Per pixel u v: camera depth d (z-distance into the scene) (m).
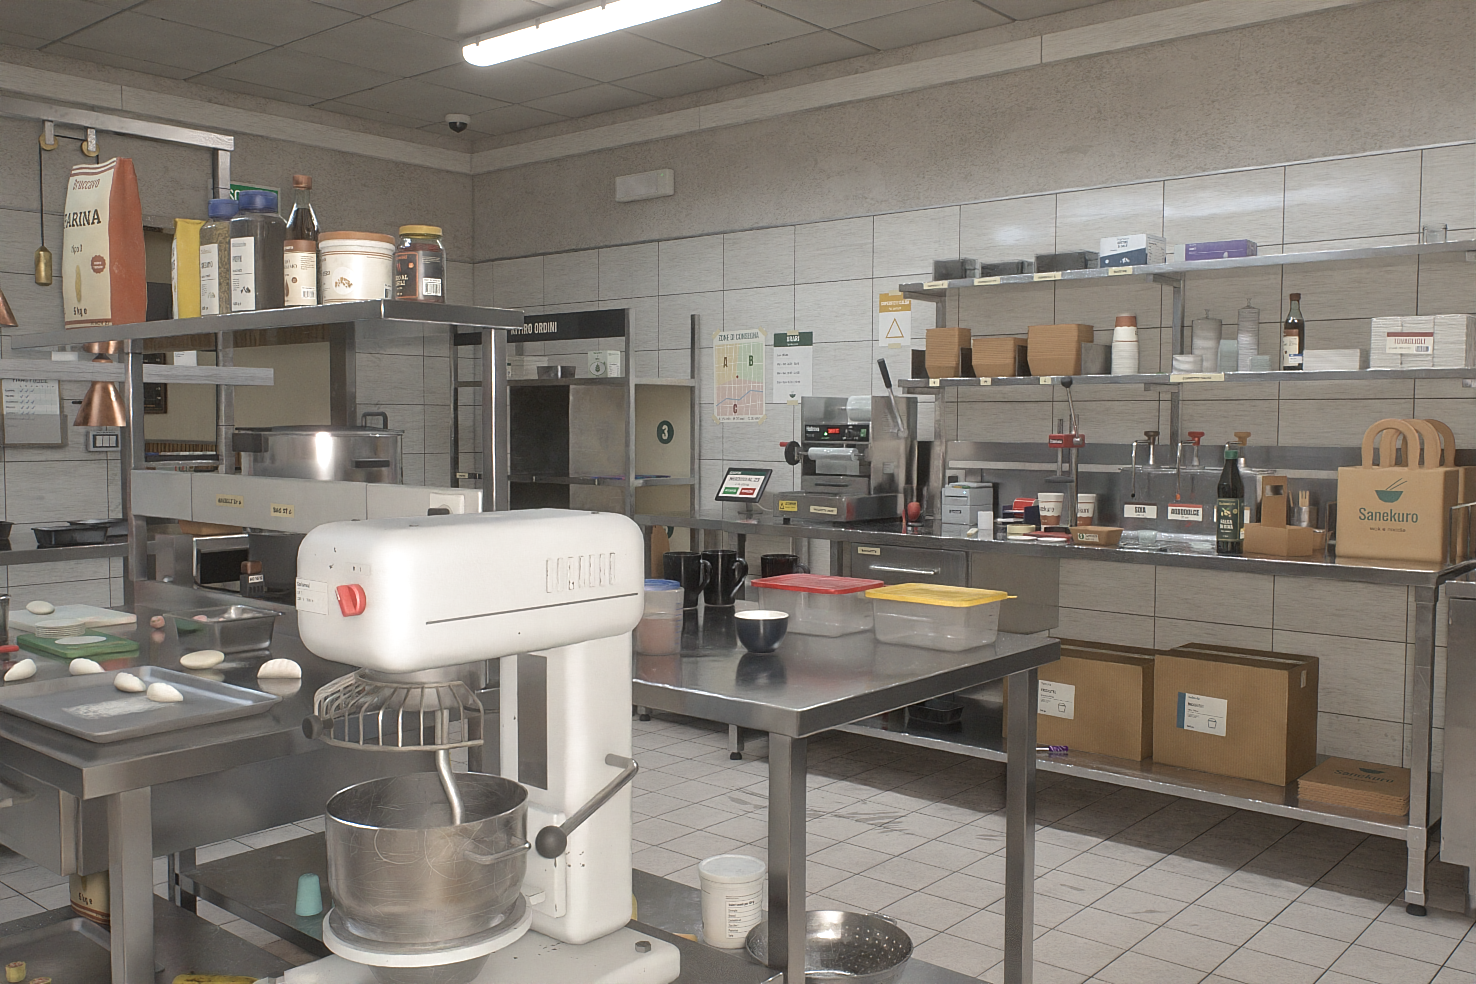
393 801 1.721
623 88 5.742
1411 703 3.978
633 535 1.730
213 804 1.815
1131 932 3.239
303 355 7.966
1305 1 4.055
